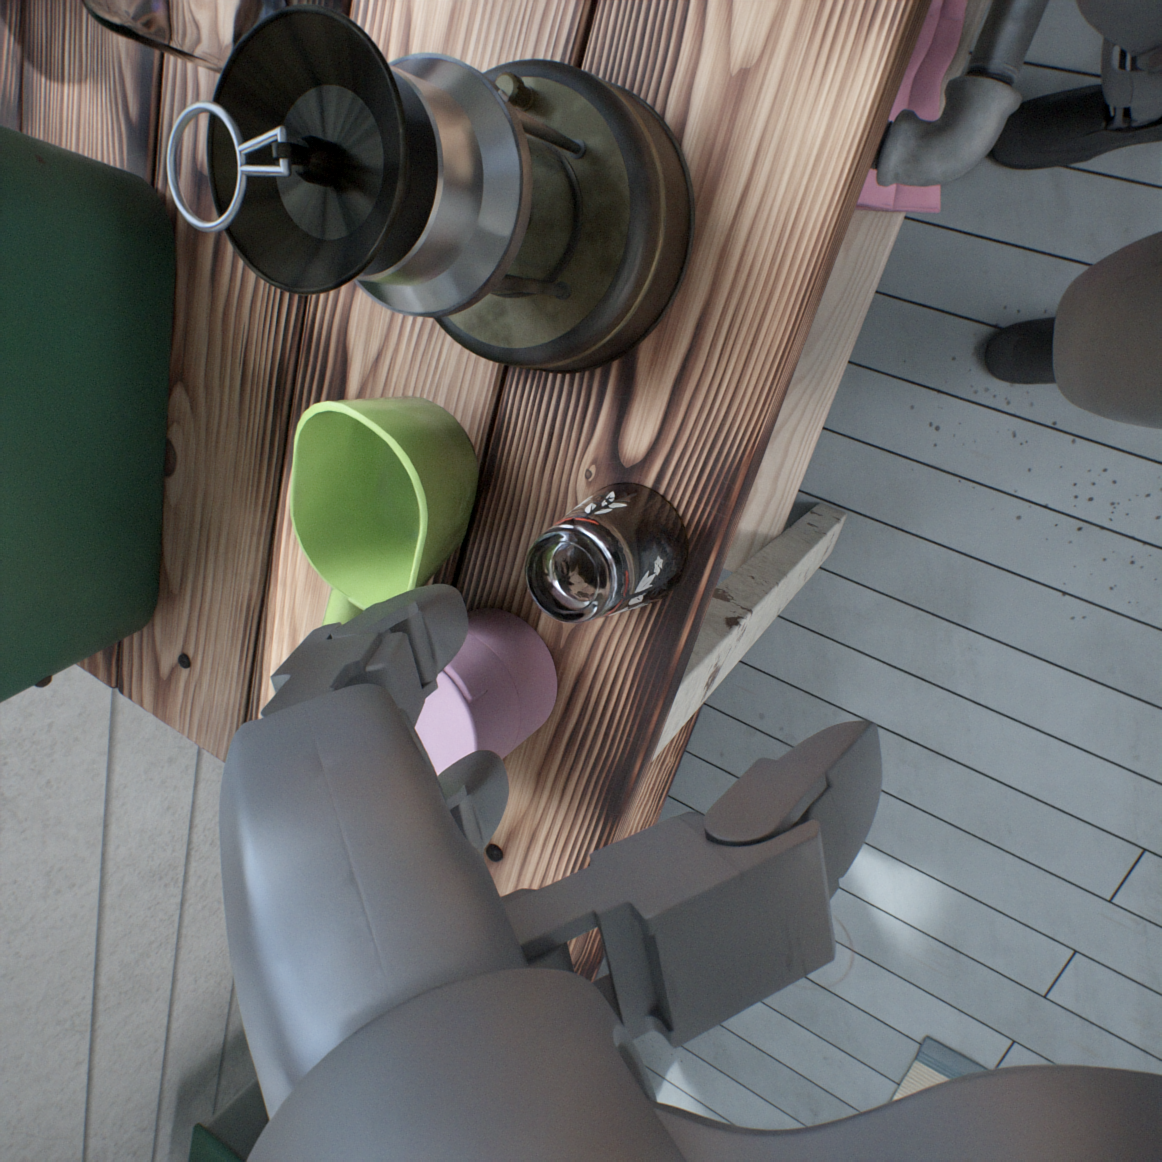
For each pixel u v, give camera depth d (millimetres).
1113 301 404
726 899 133
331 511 342
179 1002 1112
